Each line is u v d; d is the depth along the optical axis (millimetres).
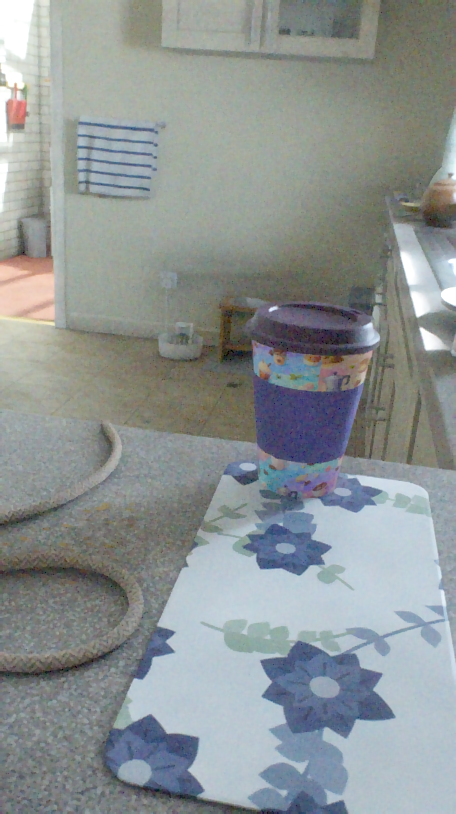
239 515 453
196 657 330
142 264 3976
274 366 445
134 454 530
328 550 422
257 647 339
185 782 267
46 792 261
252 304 3835
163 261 3950
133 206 3878
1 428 557
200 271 3932
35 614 353
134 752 278
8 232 5988
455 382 740
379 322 2597
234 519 448
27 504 452
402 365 1399
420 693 318
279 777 272
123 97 3699
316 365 434
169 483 491
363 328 440
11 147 5857
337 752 284
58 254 4024
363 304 3418
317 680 321
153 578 388
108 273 4028
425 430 990
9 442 535
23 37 5825
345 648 342
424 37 3372
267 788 267
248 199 3760
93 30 3616
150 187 3744
